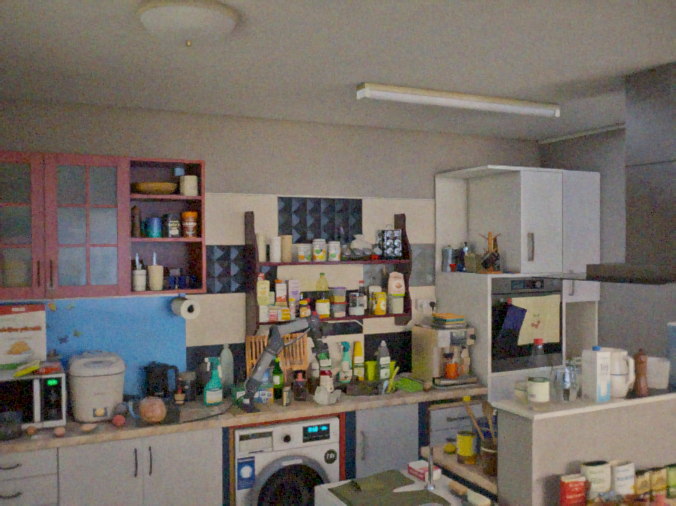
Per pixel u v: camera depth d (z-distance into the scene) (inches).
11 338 131.97
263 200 161.65
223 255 157.62
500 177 173.34
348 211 171.87
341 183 171.00
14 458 118.29
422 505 91.99
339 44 102.65
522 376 167.33
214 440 133.98
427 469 104.68
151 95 136.47
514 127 176.61
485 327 163.25
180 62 112.07
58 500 122.25
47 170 128.93
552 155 194.83
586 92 135.97
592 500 87.55
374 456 149.88
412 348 171.85
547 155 196.70
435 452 111.99
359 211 173.16
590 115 160.43
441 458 109.20
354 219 172.39
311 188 167.43
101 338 145.95
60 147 142.18
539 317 166.42
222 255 157.52
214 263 156.92
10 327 131.87
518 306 163.05
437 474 104.62
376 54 108.17
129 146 148.32
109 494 125.38
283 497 158.25
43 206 128.73
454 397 158.19
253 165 160.81
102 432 125.03
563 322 172.76
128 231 135.64
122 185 135.00
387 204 176.51
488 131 182.71
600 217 178.82
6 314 131.54
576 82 127.49
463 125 173.31
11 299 127.41
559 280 172.07
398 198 177.84
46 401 126.48
